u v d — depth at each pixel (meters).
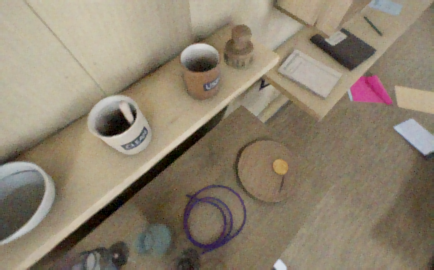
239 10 0.525
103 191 0.329
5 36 0.246
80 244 0.612
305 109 0.762
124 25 0.336
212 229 0.634
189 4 0.401
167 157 0.824
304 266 1.307
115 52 0.356
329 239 1.378
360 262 1.325
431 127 1.783
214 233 0.629
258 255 0.604
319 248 1.353
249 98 1.079
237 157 0.742
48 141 0.368
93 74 0.354
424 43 2.256
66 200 0.323
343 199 1.497
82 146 0.364
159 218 0.646
